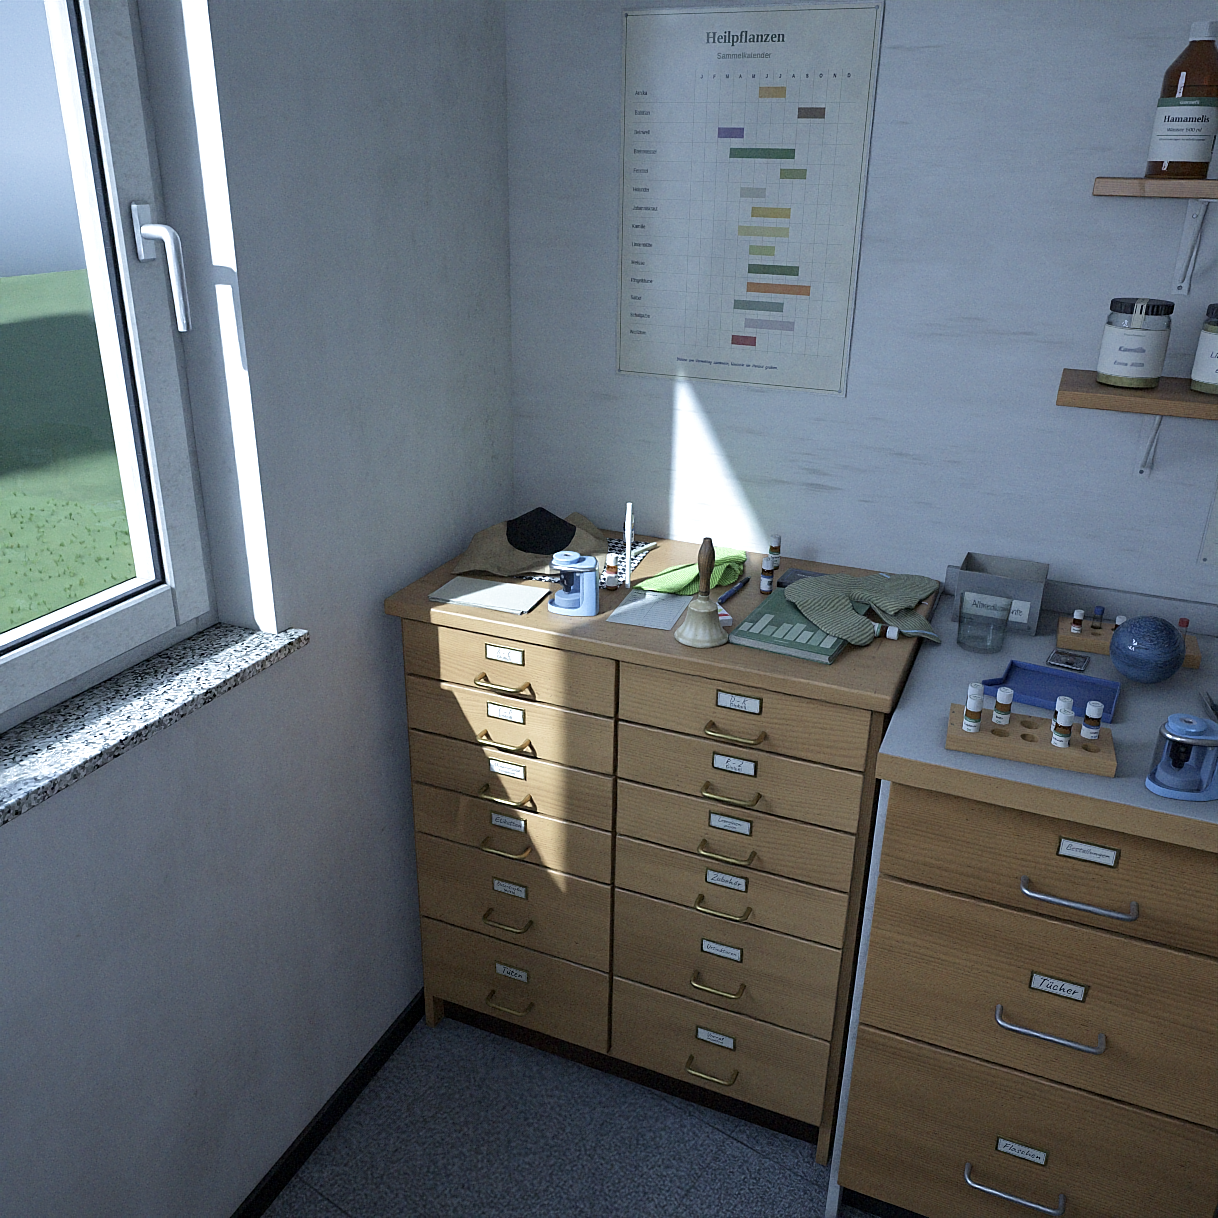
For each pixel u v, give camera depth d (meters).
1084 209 1.618
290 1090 1.791
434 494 1.900
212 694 1.408
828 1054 1.750
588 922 1.854
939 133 1.659
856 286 1.784
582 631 1.664
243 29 1.316
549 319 2.019
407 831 2.008
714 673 1.574
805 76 1.701
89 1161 1.391
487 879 1.913
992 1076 1.510
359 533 1.711
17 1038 1.251
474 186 1.855
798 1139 1.909
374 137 1.583
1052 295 1.675
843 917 1.647
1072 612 1.812
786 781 1.603
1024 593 1.711
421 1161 1.854
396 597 1.778
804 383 1.869
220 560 1.557
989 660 1.640
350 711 1.770
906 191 1.705
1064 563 1.807
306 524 1.585
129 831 1.360
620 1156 1.870
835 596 1.720
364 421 1.675
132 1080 1.439
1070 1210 1.536
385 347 1.694
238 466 1.483
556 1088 2.004
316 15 1.429
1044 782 1.319
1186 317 1.615
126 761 1.336
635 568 1.923
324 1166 1.842
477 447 2.013
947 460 1.824
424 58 1.663
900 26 1.630
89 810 1.294
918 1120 1.586
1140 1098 1.430
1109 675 1.599
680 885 1.748
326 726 1.715
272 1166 1.779
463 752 1.832
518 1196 1.795
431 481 1.884
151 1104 1.482
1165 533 1.730
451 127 1.762
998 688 1.521
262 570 1.532
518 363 2.076
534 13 1.836
